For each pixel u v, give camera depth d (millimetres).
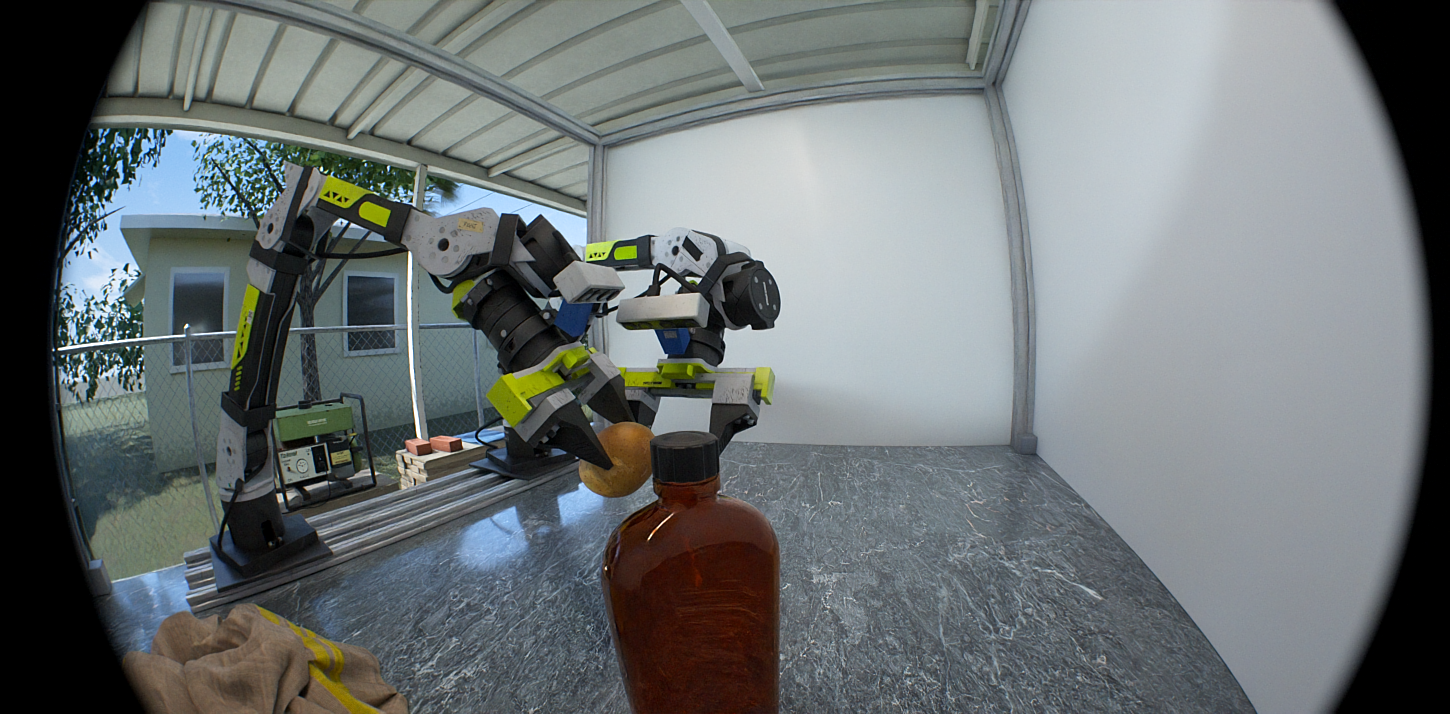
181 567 142
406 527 452
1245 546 139
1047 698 186
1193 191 219
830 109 905
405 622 279
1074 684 187
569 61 1632
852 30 1529
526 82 1726
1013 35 541
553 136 2391
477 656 263
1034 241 722
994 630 282
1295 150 73
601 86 1910
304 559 284
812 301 957
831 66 1847
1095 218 445
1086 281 502
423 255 311
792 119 938
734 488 714
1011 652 248
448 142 2124
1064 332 603
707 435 200
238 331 240
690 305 391
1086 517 437
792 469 803
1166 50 184
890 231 887
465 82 653
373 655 205
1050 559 368
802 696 248
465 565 412
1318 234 71
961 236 834
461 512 550
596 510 617
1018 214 759
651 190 1075
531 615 338
